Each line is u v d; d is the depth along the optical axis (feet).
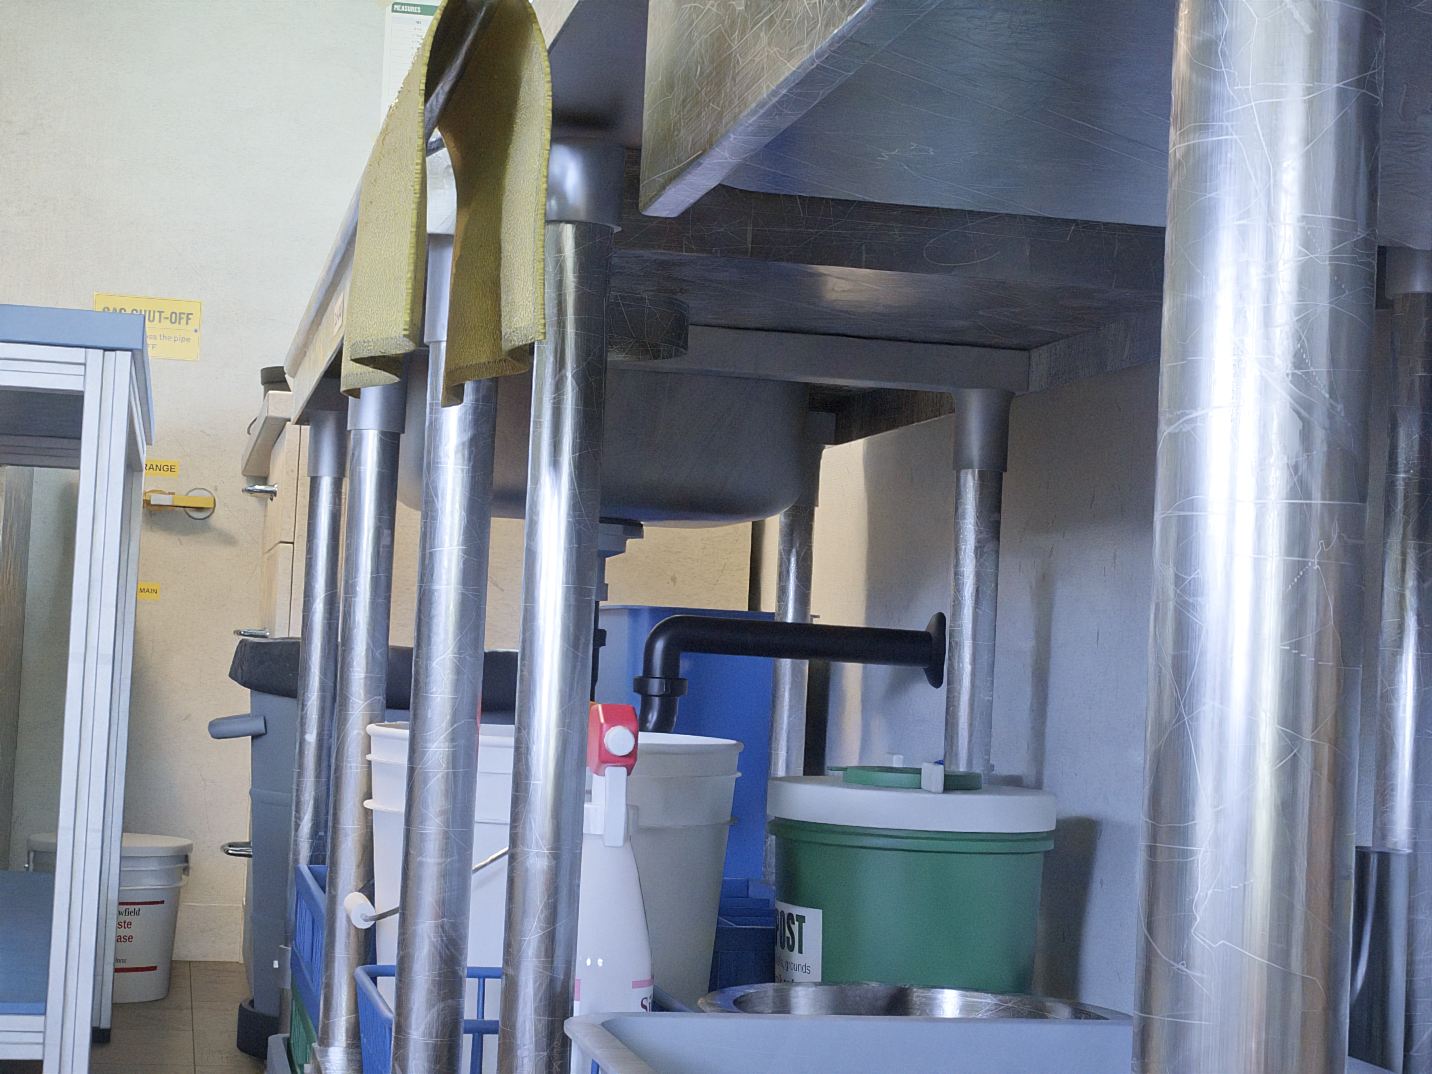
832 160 2.851
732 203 4.941
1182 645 1.579
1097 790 7.178
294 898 9.181
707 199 4.931
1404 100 2.423
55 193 15.074
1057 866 7.462
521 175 3.471
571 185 4.530
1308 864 1.550
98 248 15.112
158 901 13.318
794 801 6.601
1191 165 1.601
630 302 6.625
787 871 6.666
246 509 15.230
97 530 8.027
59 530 15.006
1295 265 1.563
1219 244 1.579
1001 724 8.039
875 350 7.360
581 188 4.530
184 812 15.091
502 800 6.169
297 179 15.364
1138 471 7.013
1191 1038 1.554
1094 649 7.267
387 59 15.499
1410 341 4.883
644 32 3.886
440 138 4.506
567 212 4.528
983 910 6.499
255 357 15.274
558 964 4.488
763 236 4.951
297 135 15.374
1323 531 1.561
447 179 4.831
